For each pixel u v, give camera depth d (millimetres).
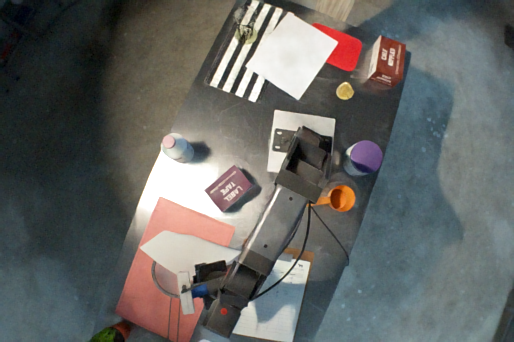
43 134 1841
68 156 1825
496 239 1815
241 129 951
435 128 1909
